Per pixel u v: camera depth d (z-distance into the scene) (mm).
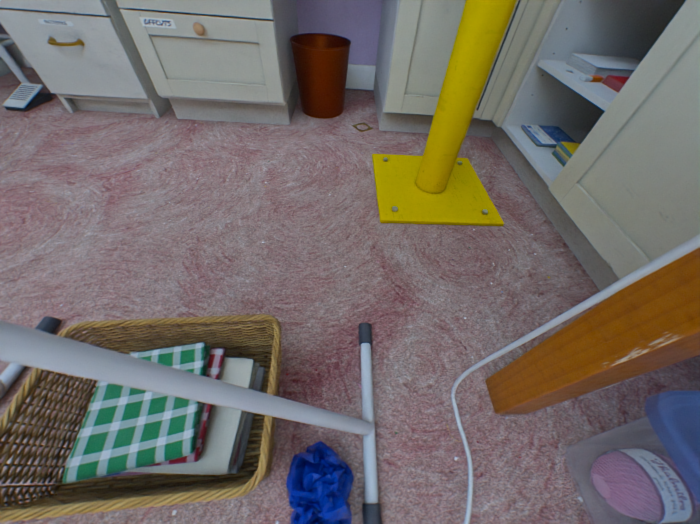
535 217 905
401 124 1229
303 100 1261
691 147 498
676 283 242
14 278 635
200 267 689
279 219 822
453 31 934
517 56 984
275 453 453
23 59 1453
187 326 475
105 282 643
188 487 372
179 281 658
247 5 872
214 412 426
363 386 510
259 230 786
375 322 620
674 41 522
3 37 1299
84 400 461
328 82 1171
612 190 641
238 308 621
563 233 843
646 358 277
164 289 641
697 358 612
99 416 383
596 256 733
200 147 1058
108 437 368
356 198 912
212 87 1052
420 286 693
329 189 935
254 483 330
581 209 713
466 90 689
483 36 606
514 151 1098
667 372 586
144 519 394
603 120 660
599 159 675
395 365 560
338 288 673
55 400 418
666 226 532
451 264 748
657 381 572
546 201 918
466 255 773
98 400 395
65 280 640
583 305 271
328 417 381
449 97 717
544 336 623
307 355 562
